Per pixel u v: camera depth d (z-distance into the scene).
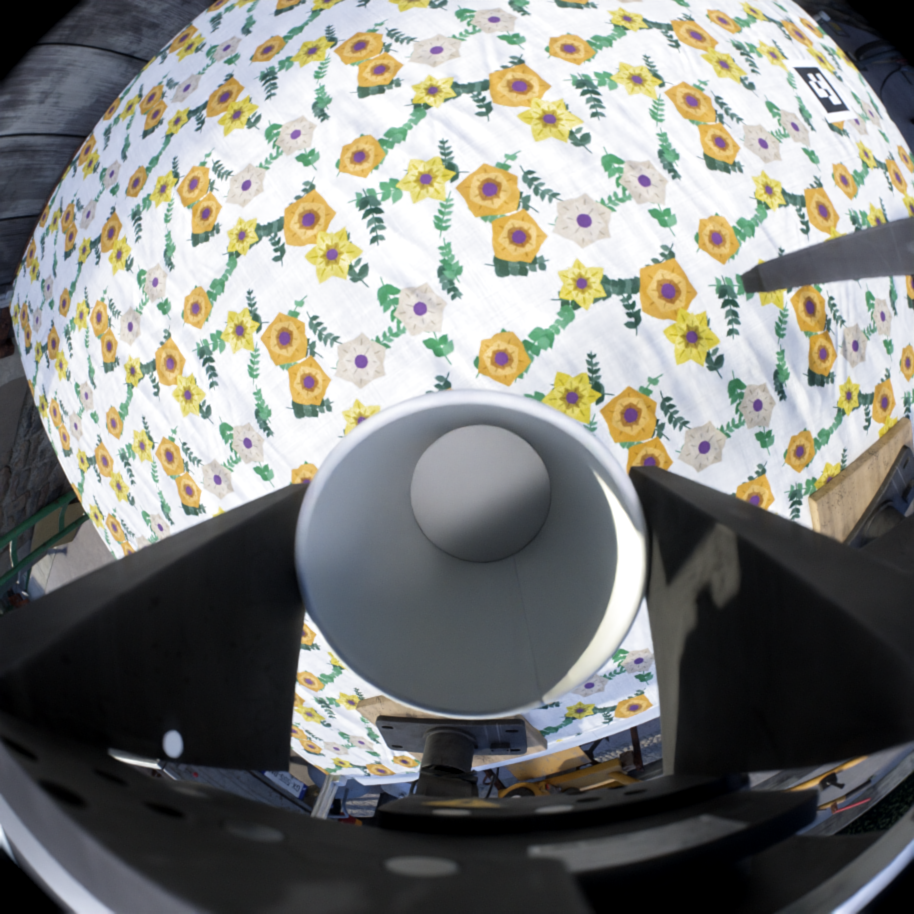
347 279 0.316
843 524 0.312
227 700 0.058
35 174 0.238
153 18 0.147
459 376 0.334
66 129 0.222
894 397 0.272
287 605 0.087
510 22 0.211
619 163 0.257
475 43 0.225
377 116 0.262
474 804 0.053
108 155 0.272
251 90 0.251
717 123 0.223
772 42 0.150
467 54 0.231
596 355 0.315
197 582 0.057
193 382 0.364
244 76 0.243
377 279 0.314
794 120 0.196
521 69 0.233
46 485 1.210
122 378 0.374
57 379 0.390
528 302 0.308
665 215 0.267
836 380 0.284
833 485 0.306
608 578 0.103
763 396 0.304
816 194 0.224
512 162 0.269
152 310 0.342
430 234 0.297
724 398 0.310
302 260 0.314
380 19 0.216
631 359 0.312
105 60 0.157
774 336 0.284
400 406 0.085
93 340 0.362
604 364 0.316
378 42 0.229
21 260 0.361
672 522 0.075
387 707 0.463
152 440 0.395
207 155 0.279
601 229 0.280
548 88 0.238
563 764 1.245
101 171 0.280
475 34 0.221
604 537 0.109
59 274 0.334
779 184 0.232
